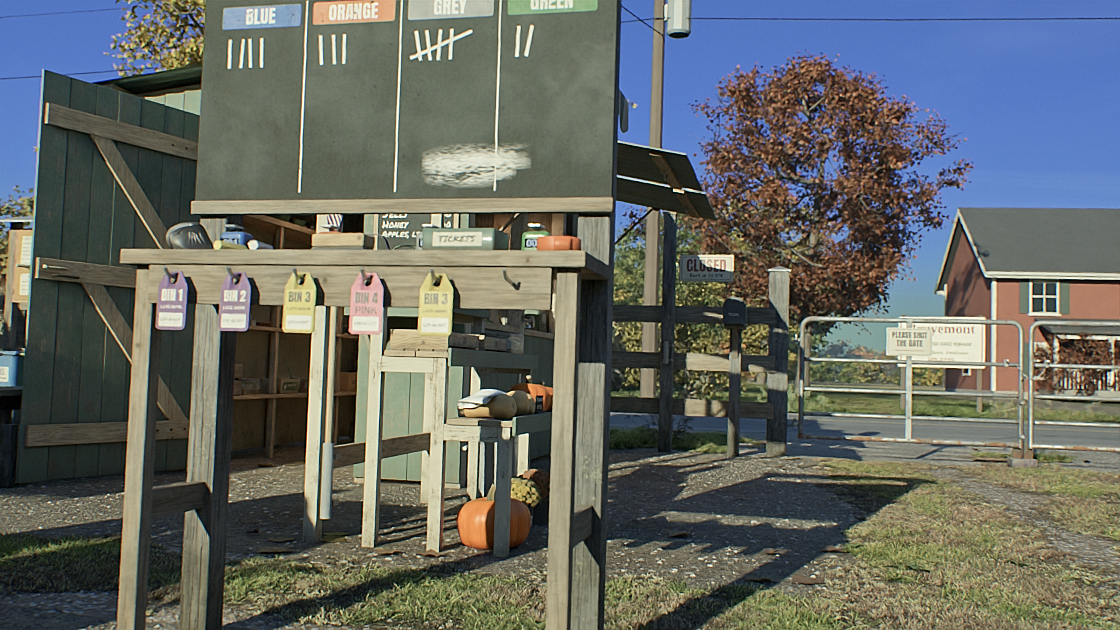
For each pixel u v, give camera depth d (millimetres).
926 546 3738
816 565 3434
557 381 1882
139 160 5333
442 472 3483
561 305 1890
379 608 2562
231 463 6206
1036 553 3771
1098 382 40247
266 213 2281
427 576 2974
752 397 27097
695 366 8273
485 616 2554
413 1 2240
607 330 2118
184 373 5589
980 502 5392
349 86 2263
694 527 4187
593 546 2088
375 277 1926
